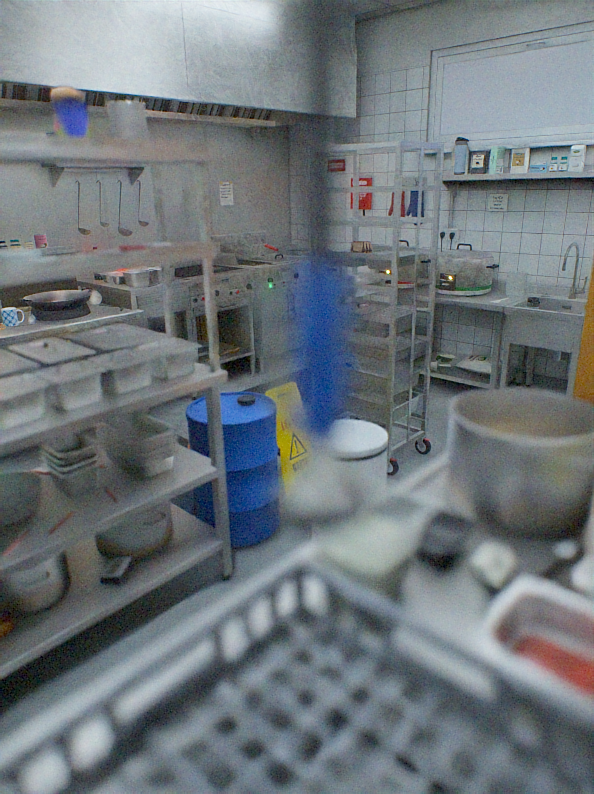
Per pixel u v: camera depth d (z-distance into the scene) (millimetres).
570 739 690
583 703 661
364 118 4908
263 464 2494
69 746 625
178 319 5047
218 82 3523
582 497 1063
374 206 5072
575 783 633
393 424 3543
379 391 3149
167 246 1790
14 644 1803
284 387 432
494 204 4344
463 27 4177
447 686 730
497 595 932
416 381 3260
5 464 3436
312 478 412
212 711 738
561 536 1081
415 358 4794
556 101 3927
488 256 4178
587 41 3714
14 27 2658
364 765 646
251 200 5358
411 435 3702
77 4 2835
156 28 3159
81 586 2059
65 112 1593
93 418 1726
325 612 858
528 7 3863
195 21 3321
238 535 2554
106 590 2036
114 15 2978
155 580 2088
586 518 1101
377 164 4941
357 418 3731
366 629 867
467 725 697
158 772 682
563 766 638
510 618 821
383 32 4597
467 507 1127
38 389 1653
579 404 1182
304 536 2670
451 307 4828
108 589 2041
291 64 3914
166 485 2081
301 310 381
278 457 2731
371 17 4602
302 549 1030
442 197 4624
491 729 694
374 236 5154
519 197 4222
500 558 954
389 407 3060
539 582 951
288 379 4799
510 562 949
